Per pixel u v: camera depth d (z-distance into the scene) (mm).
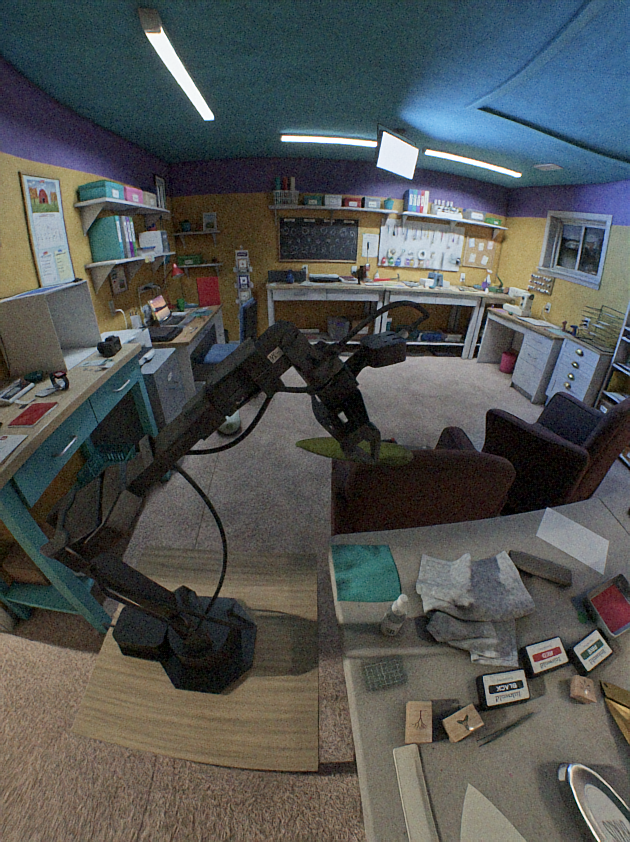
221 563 735
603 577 552
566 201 2438
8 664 859
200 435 315
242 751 395
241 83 1336
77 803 591
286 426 2497
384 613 555
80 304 1352
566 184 2343
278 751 398
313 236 3585
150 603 405
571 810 260
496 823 256
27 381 1077
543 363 2711
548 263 3031
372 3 727
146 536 1544
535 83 985
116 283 2166
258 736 421
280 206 3188
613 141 1294
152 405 1744
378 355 342
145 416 1656
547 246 2922
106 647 530
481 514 1032
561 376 2556
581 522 711
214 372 340
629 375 1892
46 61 918
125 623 538
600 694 349
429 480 908
